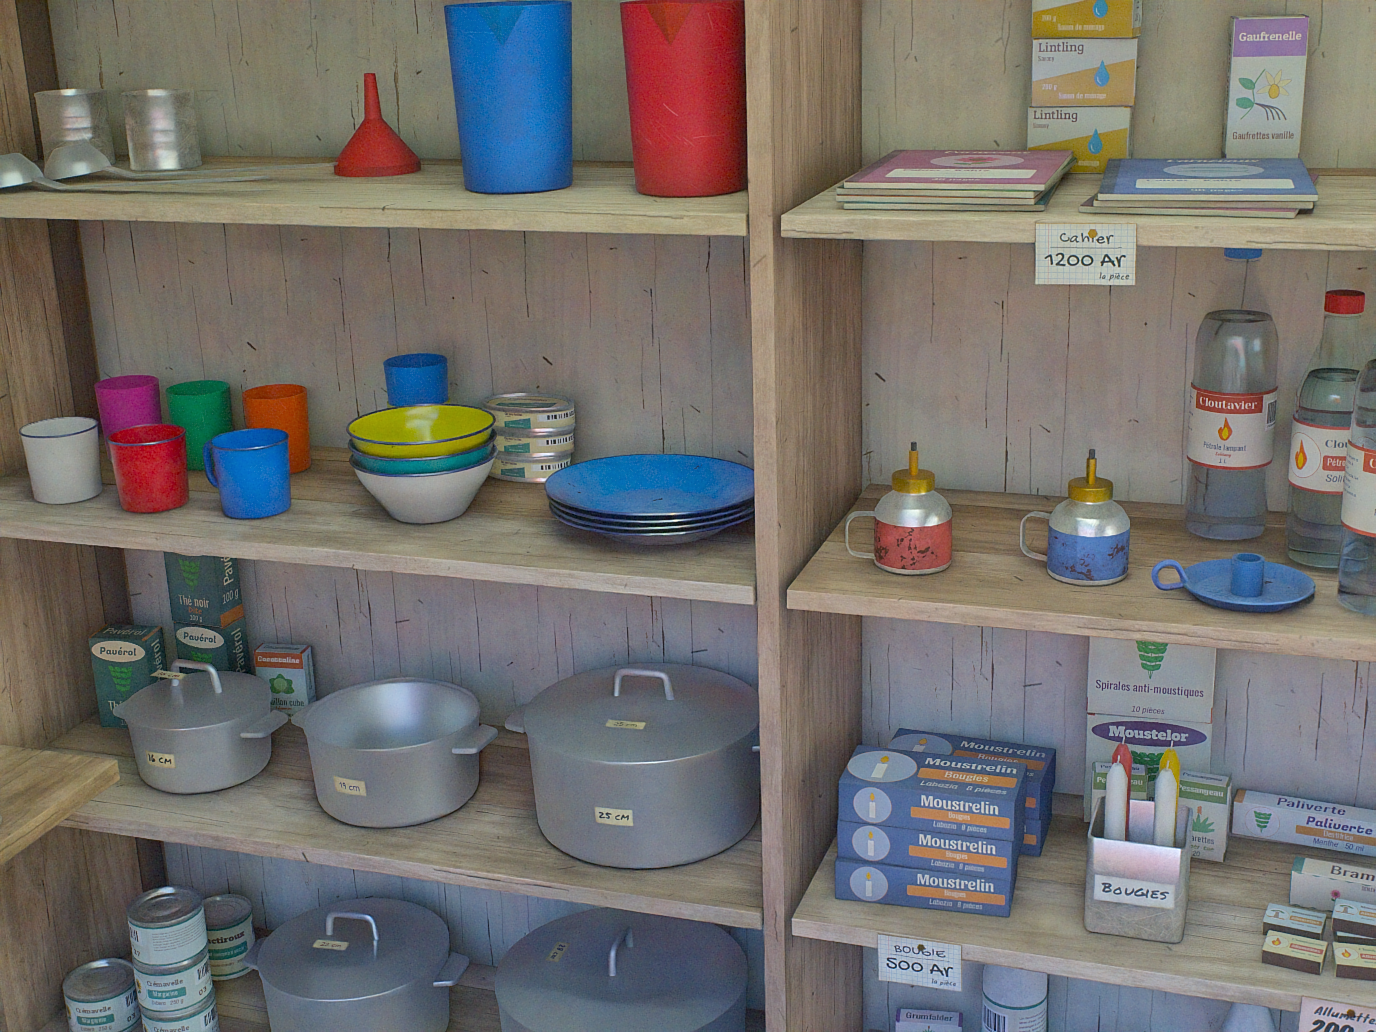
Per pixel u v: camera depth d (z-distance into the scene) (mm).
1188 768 1864
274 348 2126
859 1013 2125
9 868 2131
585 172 1834
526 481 1977
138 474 1895
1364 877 1711
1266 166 1585
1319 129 1685
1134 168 1601
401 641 2196
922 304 1858
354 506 1917
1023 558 1698
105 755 2143
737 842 1891
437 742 1918
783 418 1620
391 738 2093
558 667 2135
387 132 1867
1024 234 1472
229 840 1944
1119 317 1798
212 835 1950
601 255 1956
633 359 1981
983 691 1969
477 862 1868
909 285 1856
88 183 1868
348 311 2078
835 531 1789
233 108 2045
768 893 1751
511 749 2122
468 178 1716
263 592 2240
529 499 1920
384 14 1951
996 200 1506
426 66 1954
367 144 1856
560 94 1688
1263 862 1820
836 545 1750
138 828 1981
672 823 1818
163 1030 2116
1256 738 1886
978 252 1823
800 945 1824
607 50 1883
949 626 1958
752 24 1496
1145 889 1670
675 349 1962
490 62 1654
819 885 1802
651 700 1891
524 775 2056
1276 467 1793
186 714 2012
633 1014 1925
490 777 2054
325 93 2003
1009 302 1828
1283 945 1646
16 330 2073
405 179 1825
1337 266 1717
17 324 2074
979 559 1699
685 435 1989
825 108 1680
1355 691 1837
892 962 1721
